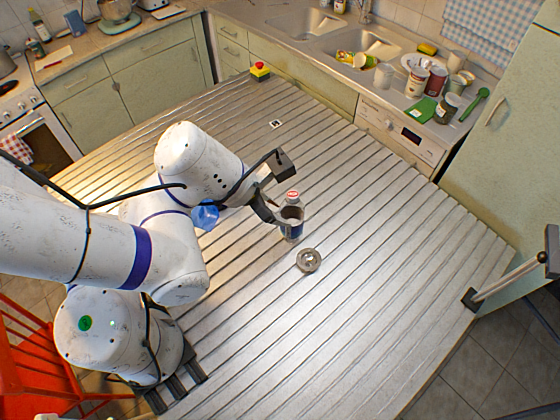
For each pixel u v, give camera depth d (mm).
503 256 873
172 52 1735
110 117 1739
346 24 1493
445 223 942
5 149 1286
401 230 930
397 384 690
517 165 820
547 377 1297
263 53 1534
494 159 879
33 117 1370
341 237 918
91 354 437
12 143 1303
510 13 900
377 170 1062
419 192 1025
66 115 1518
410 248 895
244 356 734
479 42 1107
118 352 462
